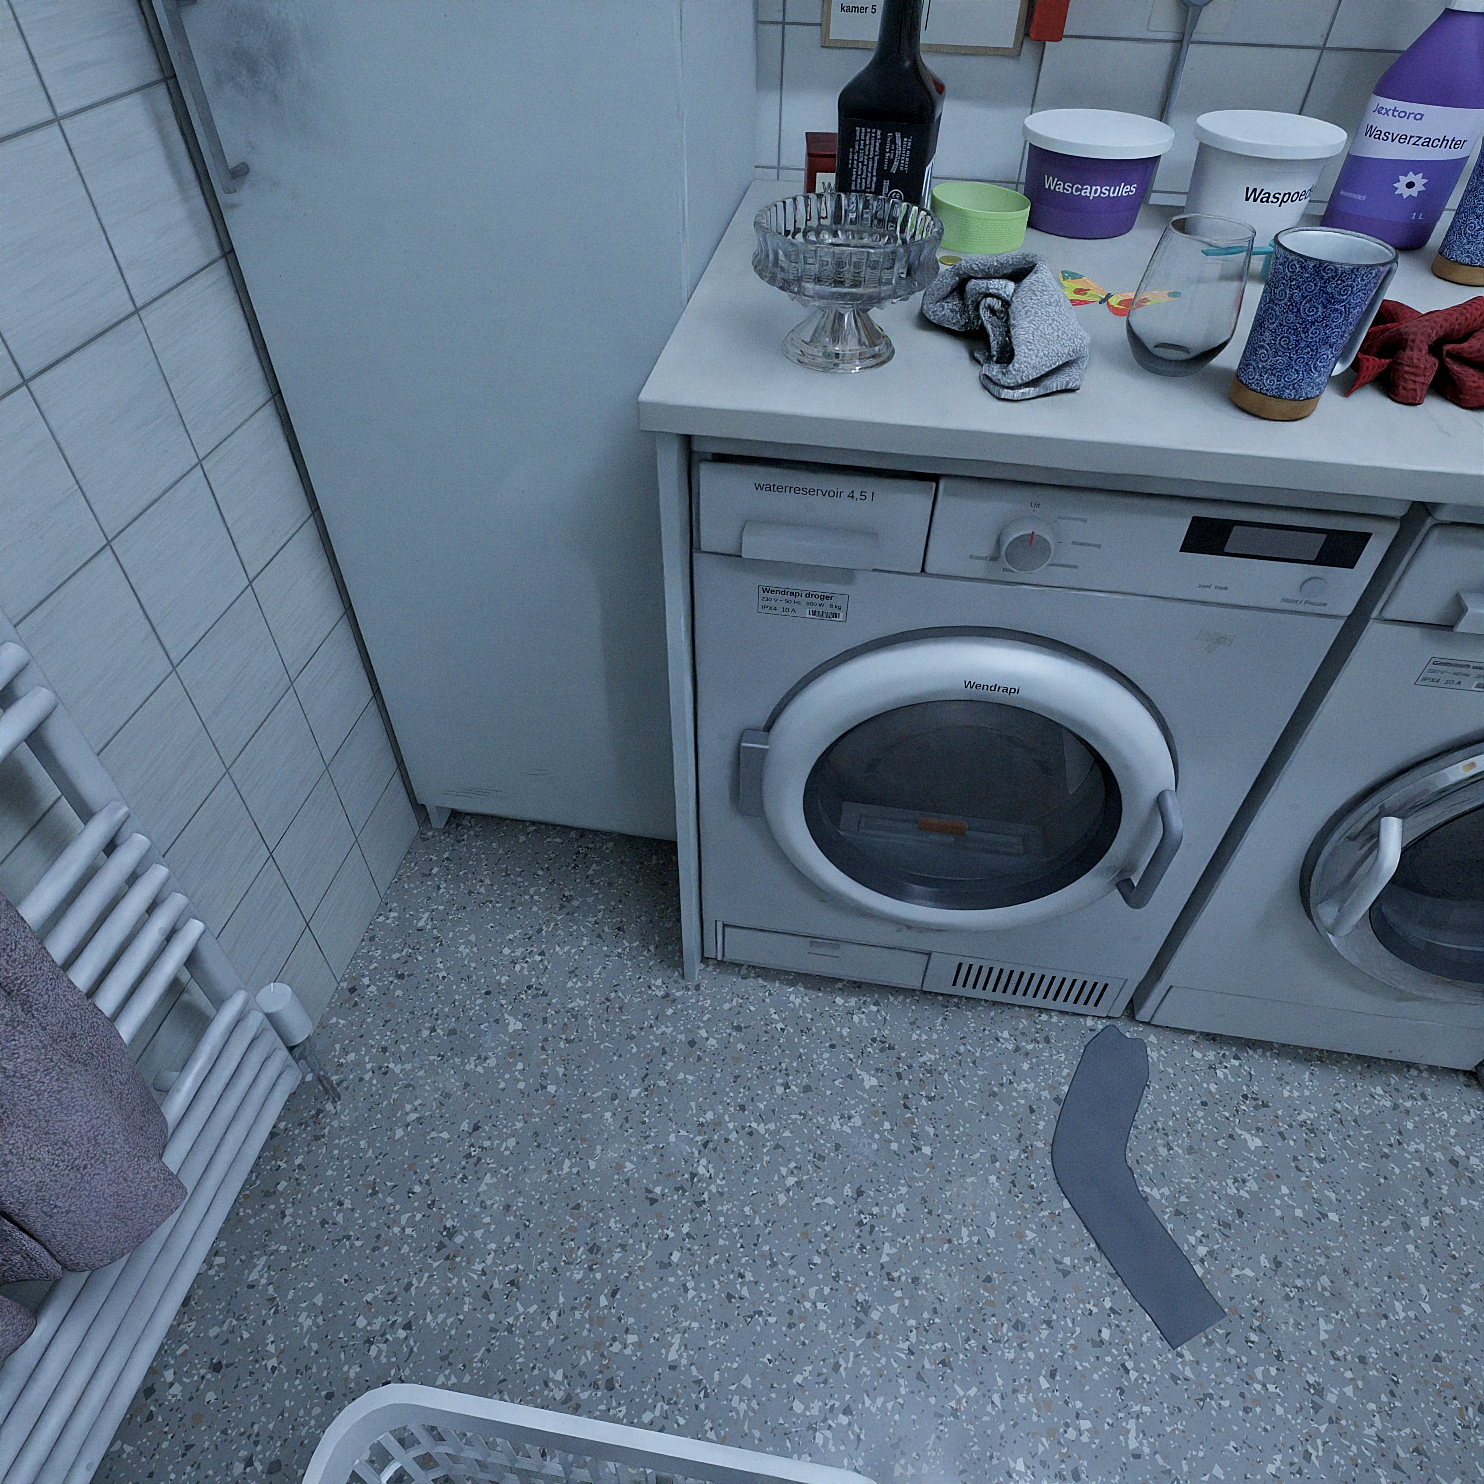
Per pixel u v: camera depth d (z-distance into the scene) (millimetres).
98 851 784
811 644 990
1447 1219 1203
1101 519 839
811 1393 1063
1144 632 916
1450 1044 1291
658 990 1413
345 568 1234
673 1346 1093
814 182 1023
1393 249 693
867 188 864
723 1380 1070
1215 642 912
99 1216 737
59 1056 690
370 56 832
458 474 1110
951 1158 1247
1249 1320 1120
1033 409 771
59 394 812
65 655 851
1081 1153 1249
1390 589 850
